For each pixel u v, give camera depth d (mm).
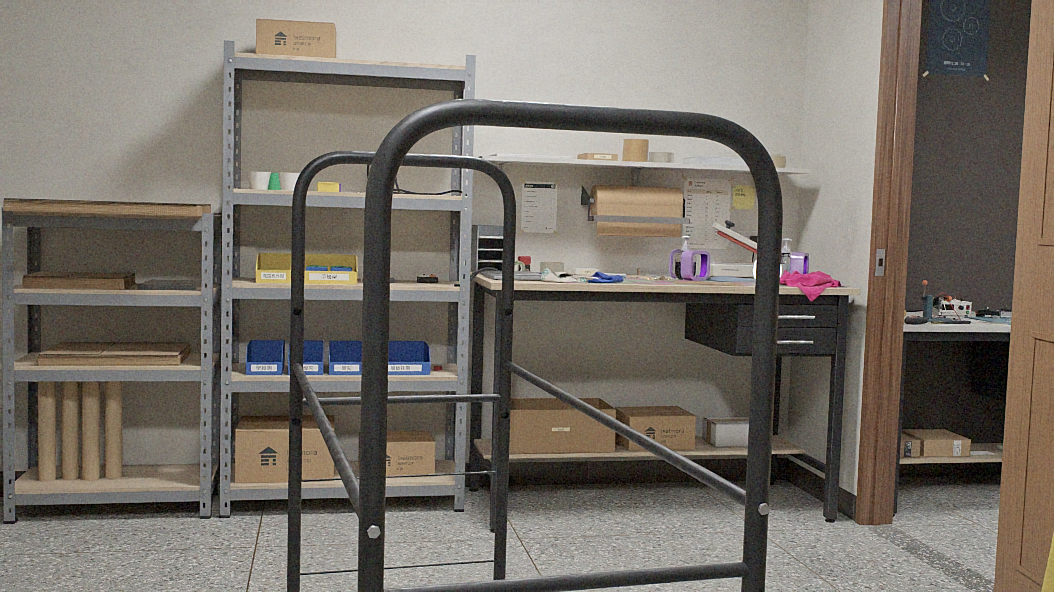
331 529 3698
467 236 3883
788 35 4444
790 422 4556
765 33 4423
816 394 4321
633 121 1190
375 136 4142
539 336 4335
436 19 4153
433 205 3852
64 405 3784
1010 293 4746
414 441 3991
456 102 1135
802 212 4474
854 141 4044
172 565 3282
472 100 1142
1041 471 2832
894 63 3825
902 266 3895
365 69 3767
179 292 3702
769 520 3971
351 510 3937
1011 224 4719
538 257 4308
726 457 4539
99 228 3634
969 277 4699
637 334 4417
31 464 3975
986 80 4640
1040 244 2860
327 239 4137
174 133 3995
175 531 3622
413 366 3928
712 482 1389
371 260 1120
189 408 4085
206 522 3735
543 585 1210
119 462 3845
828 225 4242
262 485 3811
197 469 4005
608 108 1187
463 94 4149
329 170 4118
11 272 3587
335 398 2319
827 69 4271
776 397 4476
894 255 3874
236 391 3767
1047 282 2827
